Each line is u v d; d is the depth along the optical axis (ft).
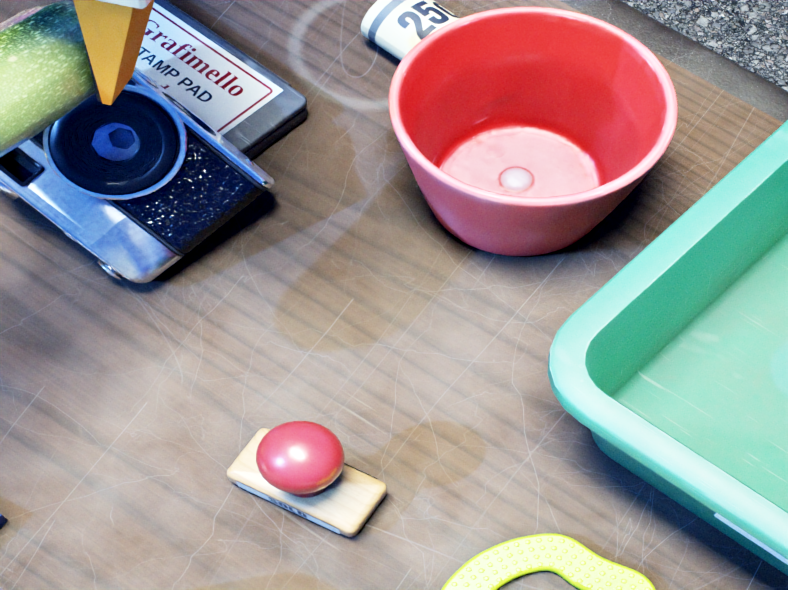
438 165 2.434
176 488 2.256
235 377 2.325
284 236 2.420
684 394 2.294
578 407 1.946
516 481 2.258
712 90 2.523
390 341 2.348
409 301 2.374
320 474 2.039
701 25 5.395
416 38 2.449
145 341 2.350
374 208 2.439
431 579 2.200
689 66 2.541
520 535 2.225
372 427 2.292
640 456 1.932
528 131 2.464
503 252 2.373
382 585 2.197
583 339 1.982
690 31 5.385
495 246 2.340
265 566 2.209
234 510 2.242
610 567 2.176
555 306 2.370
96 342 2.349
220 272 2.395
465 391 2.314
